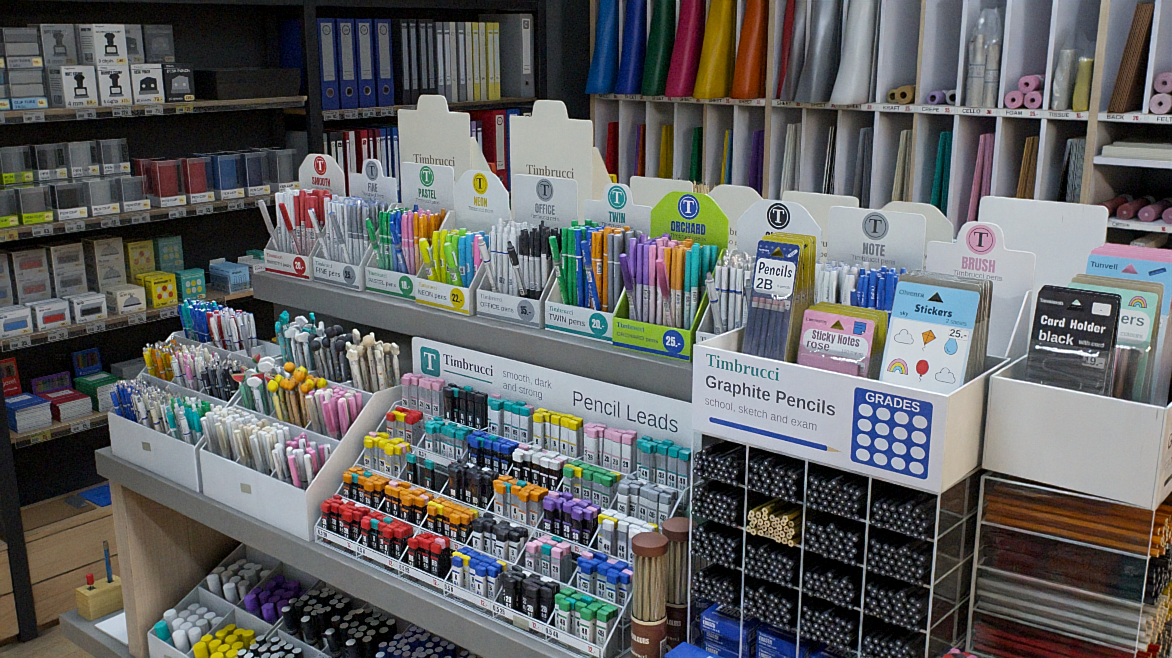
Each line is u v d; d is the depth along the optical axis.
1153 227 3.770
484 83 4.656
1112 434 1.139
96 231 3.710
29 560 3.467
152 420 2.138
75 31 3.450
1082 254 1.543
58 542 3.530
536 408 1.764
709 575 1.397
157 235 3.852
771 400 1.280
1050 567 1.215
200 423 2.025
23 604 3.470
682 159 4.984
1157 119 3.697
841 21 4.357
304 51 3.946
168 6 3.777
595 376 1.688
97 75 3.420
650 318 1.662
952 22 4.318
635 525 1.531
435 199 2.027
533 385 1.759
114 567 3.691
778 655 1.379
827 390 1.231
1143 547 1.150
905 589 1.213
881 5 4.223
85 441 3.796
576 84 5.583
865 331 1.325
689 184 1.981
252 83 3.792
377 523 1.746
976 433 1.223
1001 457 1.219
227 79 3.718
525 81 4.826
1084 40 4.099
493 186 1.910
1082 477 1.167
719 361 1.315
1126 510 1.191
